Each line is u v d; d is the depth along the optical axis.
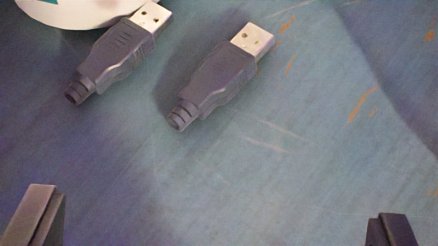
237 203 0.384
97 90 0.412
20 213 0.214
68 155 0.405
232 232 0.378
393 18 0.421
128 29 0.419
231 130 0.402
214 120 0.405
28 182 0.400
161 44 0.428
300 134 0.397
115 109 0.414
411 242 0.217
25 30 0.441
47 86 0.424
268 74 0.414
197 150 0.399
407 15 0.421
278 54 0.419
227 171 0.392
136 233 0.383
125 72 0.415
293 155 0.393
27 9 0.434
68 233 0.386
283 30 0.425
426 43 0.413
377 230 0.226
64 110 0.416
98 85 0.410
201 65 0.407
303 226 0.376
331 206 0.379
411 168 0.384
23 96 0.422
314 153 0.392
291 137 0.397
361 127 0.396
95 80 0.408
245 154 0.395
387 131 0.393
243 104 0.408
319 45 0.418
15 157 0.407
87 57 0.415
